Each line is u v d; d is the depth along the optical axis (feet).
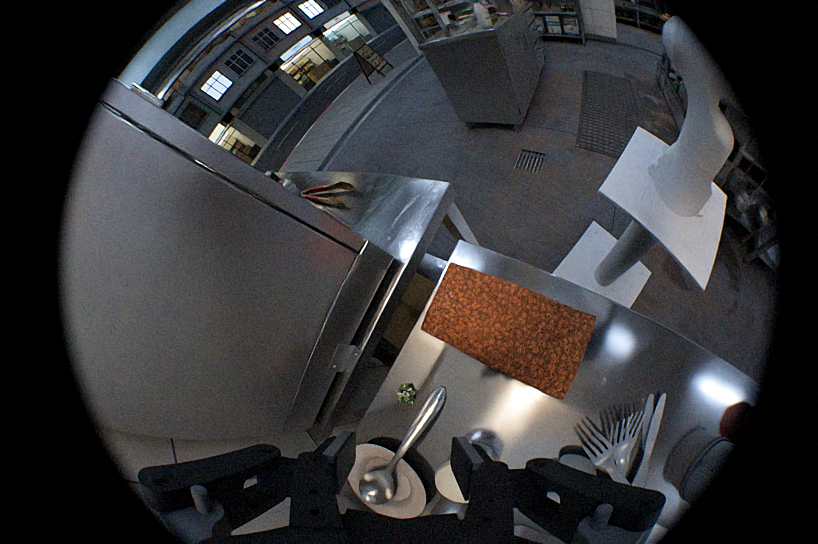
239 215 0.504
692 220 0.644
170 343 0.366
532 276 0.778
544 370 0.622
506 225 3.875
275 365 0.773
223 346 0.555
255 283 0.620
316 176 2.173
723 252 1.171
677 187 0.635
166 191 0.280
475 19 2.482
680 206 0.678
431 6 1.824
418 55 9.870
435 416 0.774
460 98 4.062
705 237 0.557
